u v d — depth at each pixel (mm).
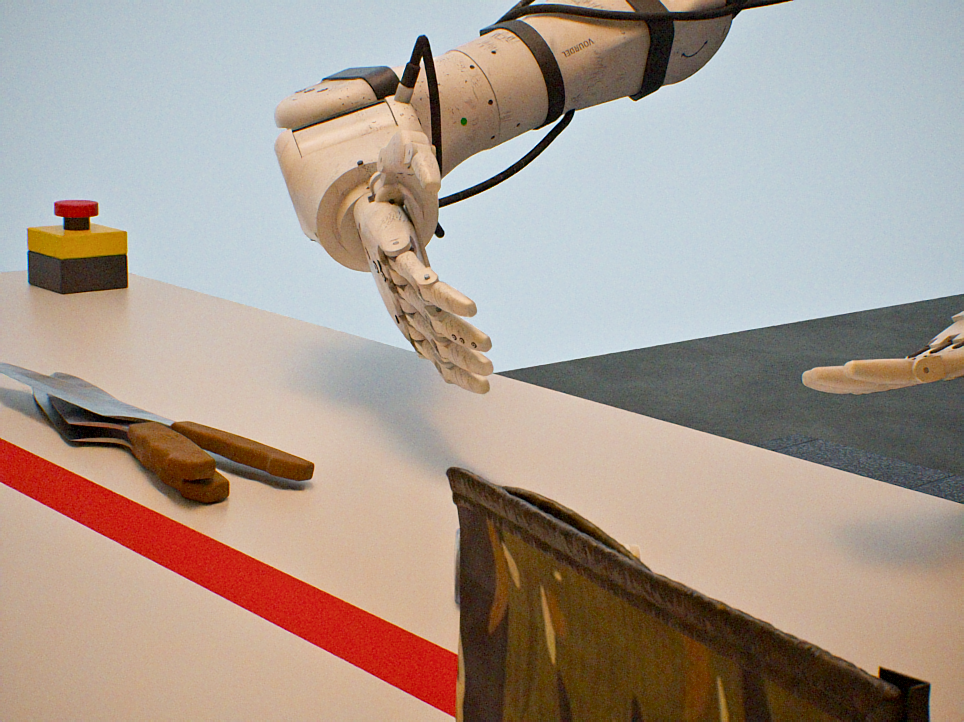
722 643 286
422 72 1119
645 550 773
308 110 1072
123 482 856
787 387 4638
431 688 605
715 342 5267
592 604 326
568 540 324
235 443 875
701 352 5097
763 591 722
